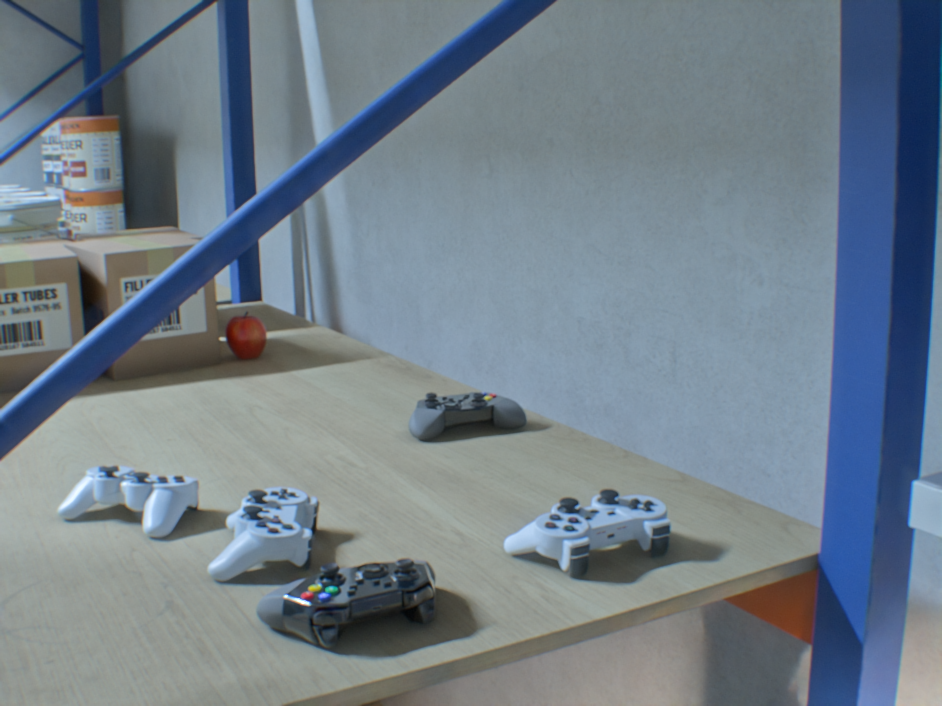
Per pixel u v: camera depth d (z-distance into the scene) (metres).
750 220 1.306
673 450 1.496
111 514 1.210
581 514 1.060
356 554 1.090
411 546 1.109
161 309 0.658
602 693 1.728
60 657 0.873
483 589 1.002
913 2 0.887
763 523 1.141
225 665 0.863
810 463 1.268
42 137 3.978
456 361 2.028
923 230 0.941
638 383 1.548
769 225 1.279
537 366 1.781
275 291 2.887
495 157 1.813
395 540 1.126
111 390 1.793
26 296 1.780
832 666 1.050
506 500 1.237
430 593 0.929
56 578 1.033
